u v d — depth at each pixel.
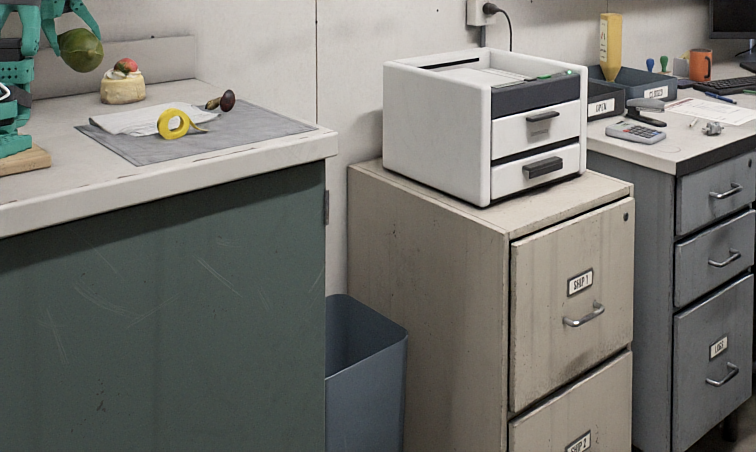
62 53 1.450
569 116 2.008
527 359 1.741
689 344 2.062
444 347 1.857
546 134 1.950
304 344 1.387
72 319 1.126
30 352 1.094
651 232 2.051
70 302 1.123
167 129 1.320
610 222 1.928
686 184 2.012
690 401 2.079
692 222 2.042
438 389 1.879
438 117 1.911
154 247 1.196
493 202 1.850
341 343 2.018
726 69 3.186
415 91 1.973
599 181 2.035
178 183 1.195
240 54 1.905
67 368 1.127
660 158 2.008
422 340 1.918
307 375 1.395
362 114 2.161
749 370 2.298
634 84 2.778
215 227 1.260
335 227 2.122
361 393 1.727
